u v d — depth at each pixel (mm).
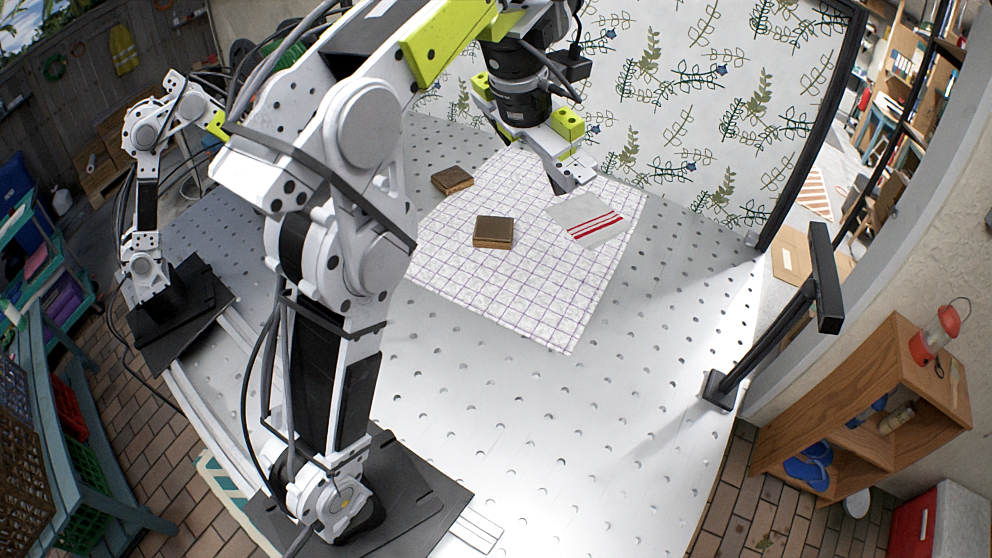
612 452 514
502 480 492
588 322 662
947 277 489
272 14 1289
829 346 888
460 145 1034
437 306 683
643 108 779
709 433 522
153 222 471
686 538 420
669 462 498
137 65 2622
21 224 891
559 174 376
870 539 825
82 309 1393
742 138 679
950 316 437
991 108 226
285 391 266
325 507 281
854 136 3223
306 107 200
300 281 210
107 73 2324
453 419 550
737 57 574
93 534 686
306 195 167
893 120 2372
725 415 539
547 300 688
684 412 548
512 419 551
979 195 335
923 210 492
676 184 854
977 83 242
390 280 241
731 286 716
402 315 669
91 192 2247
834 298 297
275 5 1240
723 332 644
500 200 868
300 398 282
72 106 2101
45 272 1104
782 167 655
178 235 818
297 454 287
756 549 951
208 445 454
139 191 426
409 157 996
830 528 924
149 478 1053
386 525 399
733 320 661
